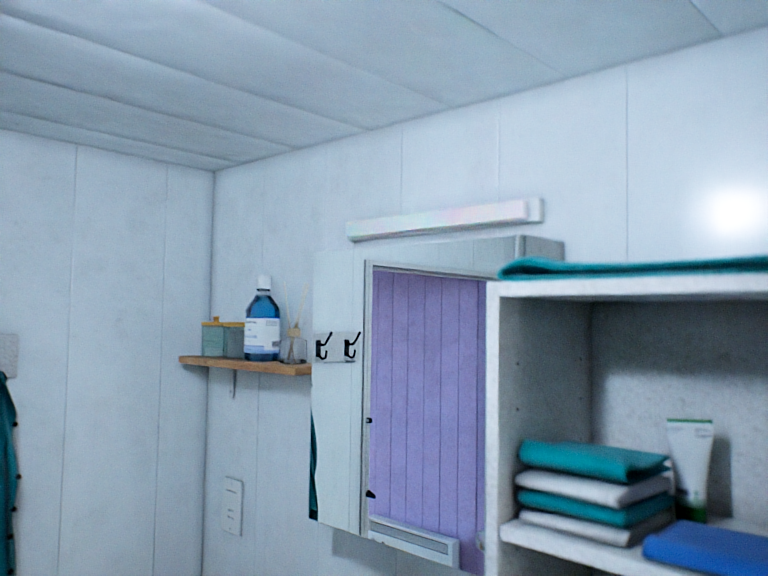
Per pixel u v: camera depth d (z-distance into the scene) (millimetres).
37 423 1574
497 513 871
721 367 950
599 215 1110
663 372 1005
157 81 1206
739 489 926
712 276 702
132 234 1759
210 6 913
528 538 843
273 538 1668
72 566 1625
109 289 1709
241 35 1003
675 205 1025
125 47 1056
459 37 997
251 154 1729
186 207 1879
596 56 1061
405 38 1003
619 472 803
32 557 1559
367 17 936
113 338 1714
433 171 1366
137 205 1771
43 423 1584
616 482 835
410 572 1354
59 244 1621
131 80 1204
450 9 908
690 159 1013
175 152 1721
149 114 1402
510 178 1235
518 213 1167
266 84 1210
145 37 1017
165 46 1049
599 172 1114
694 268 769
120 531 1715
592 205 1120
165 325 1821
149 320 1788
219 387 1871
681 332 990
